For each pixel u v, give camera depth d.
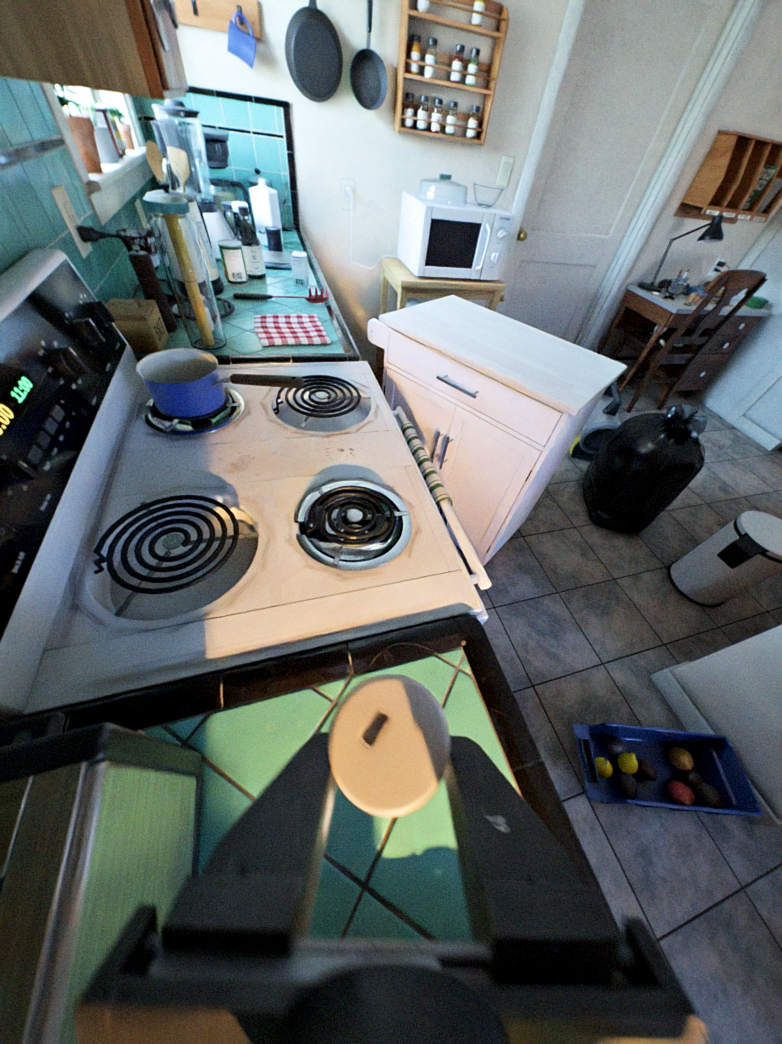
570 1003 0.081
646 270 2.507
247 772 0.341
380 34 1.402
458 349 1.072
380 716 0.172
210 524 0.507
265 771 0.343
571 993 0.083
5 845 0.166
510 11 1.446
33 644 0.380
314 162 1.634
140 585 0.445
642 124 1.928
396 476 0.647
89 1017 0.078
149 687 0.386
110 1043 0.079
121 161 1.080
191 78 1.360
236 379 0.625
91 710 0.354
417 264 1.706
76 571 0.458
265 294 1.099
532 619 1.509
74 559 0.468
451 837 0.327
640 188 2.160
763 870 1.045
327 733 0.171
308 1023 0.071
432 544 0.554
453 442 1.288
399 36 1.415
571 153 1.944
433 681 0.416
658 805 0.987
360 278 2.055
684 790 1.096
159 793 0.244
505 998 0.082
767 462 2.563
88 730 0.199
